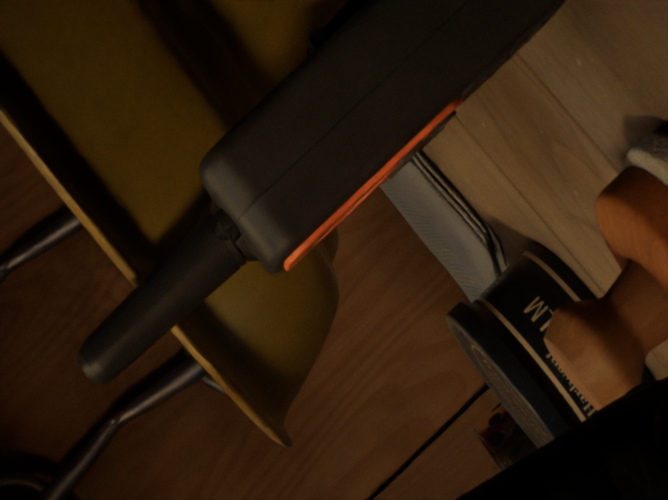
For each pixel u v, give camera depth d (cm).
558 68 45.6
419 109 36.2
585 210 55.3
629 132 43.6
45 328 97.8
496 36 36.3
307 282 47.8
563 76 45.7
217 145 36.0
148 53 41.1
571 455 15.1
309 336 49.8
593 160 49.4
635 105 41.3
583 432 15.5
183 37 42.8
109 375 39.6
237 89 44.2
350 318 95.8
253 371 47.0
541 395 63.5
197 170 42.4
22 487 95.9
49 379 97.1
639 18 36.3
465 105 61.4
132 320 39.4
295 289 47.2
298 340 48.9
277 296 46.4
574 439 15.5
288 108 36.0
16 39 39.2
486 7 36.3
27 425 96.7
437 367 94.6
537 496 14.8
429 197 83.4
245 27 44.8
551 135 52.1
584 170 51.3
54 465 96.0
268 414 49.2
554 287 65.0
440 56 36.2
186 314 40.0
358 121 36.1
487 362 67.5
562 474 15.0
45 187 99.7
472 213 76.5
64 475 93.1
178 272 39.5
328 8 47.3
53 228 96.5
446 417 93.9
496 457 86.9
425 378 94.5
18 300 98.3
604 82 42.4
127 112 40.8
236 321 45.1
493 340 64.5
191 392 95.9
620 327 39.2
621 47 39.0
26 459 96.2
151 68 41.2
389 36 36.2
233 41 44.6
